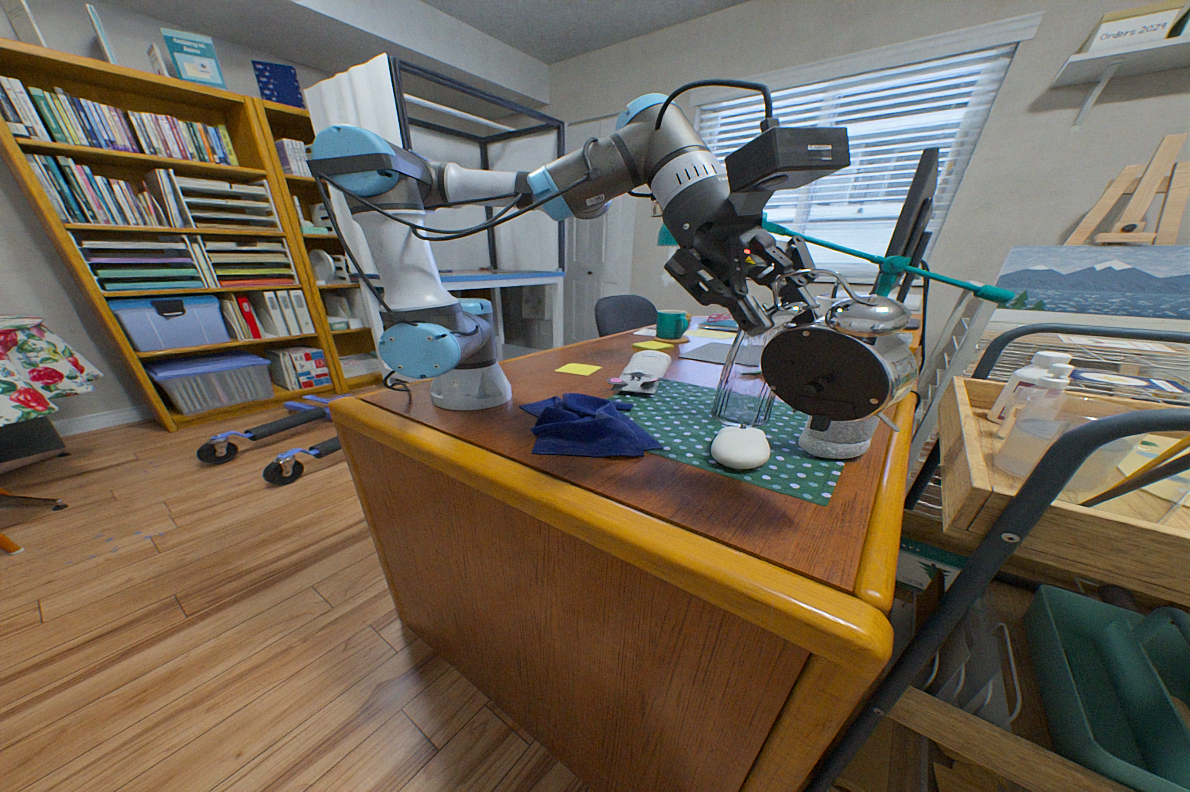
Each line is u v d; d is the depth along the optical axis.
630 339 1.189
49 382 1.339
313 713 0.767
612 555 0.384
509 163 2.419
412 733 0.737
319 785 0.664
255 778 0.672
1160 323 1.305
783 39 1.871
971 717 0.409
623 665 0.451
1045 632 0.500
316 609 0.991
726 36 1.987
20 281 1.671
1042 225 1.638
